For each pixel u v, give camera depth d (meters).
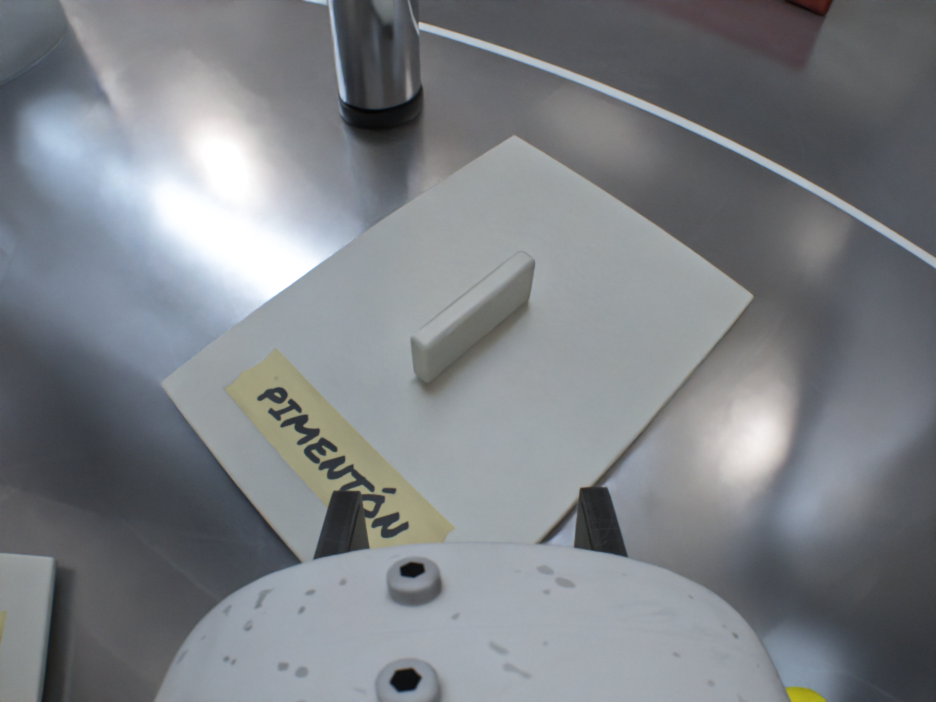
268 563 0.141
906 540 0.142
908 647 0.127
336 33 0.192
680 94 0.243
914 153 0.237
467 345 0.161
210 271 0.187
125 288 0.184
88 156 0.222
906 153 0.236
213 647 0.053
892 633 0.129
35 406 0.160
